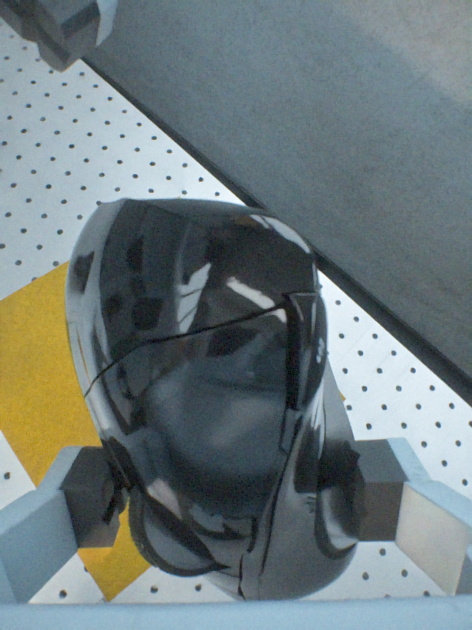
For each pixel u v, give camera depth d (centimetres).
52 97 45.6
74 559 31.9
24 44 47.6
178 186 43.7
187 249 5.7
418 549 8.5
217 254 5.5
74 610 5.4
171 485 6.7
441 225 84.2
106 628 5.1
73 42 7.7
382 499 8.7
